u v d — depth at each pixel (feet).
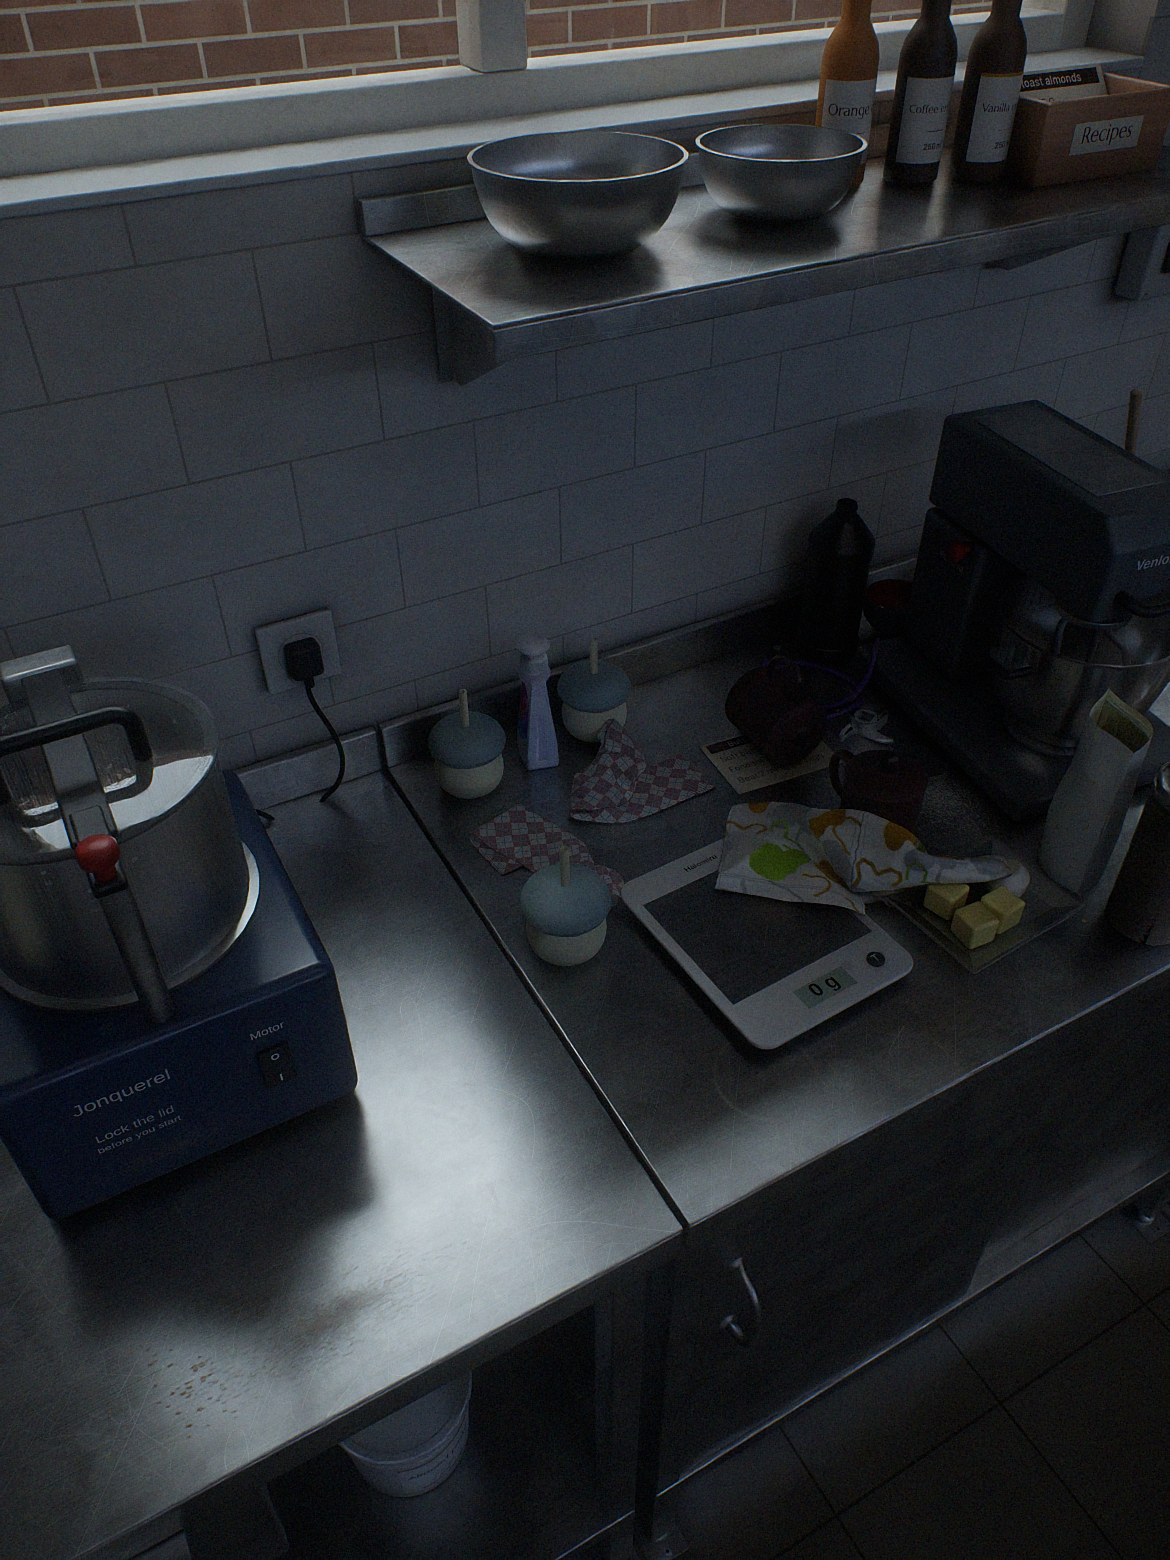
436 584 4.330
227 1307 2.968
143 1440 2.727
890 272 3.352
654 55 3.924
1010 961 3.825
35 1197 3.030
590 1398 5.587
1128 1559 5.051
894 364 4.820
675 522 4.725
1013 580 4.604
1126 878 3.810
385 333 3.699
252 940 3.117
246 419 3.637
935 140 3.734
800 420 4.743
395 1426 4.435
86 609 3.731
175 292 3.332
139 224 3.192
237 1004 2.966
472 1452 4.807
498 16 3.618
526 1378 5.031
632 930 3.949
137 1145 3.058
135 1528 2.603
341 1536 4.578
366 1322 2.934
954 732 4.588
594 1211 3.160
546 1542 4.554
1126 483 3.985
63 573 3.630
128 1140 3.031
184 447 3.593
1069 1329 5.815
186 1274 3.036
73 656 3.148
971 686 4.826
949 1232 4.650
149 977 2.808
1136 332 5.441
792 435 4.768
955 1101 3.560
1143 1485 5.273
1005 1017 3.649
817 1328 4.522
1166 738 4.544
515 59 3.714
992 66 3.606
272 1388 2.814
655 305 3.039
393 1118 3.391
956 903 3.906
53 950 2.819
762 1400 4.698
